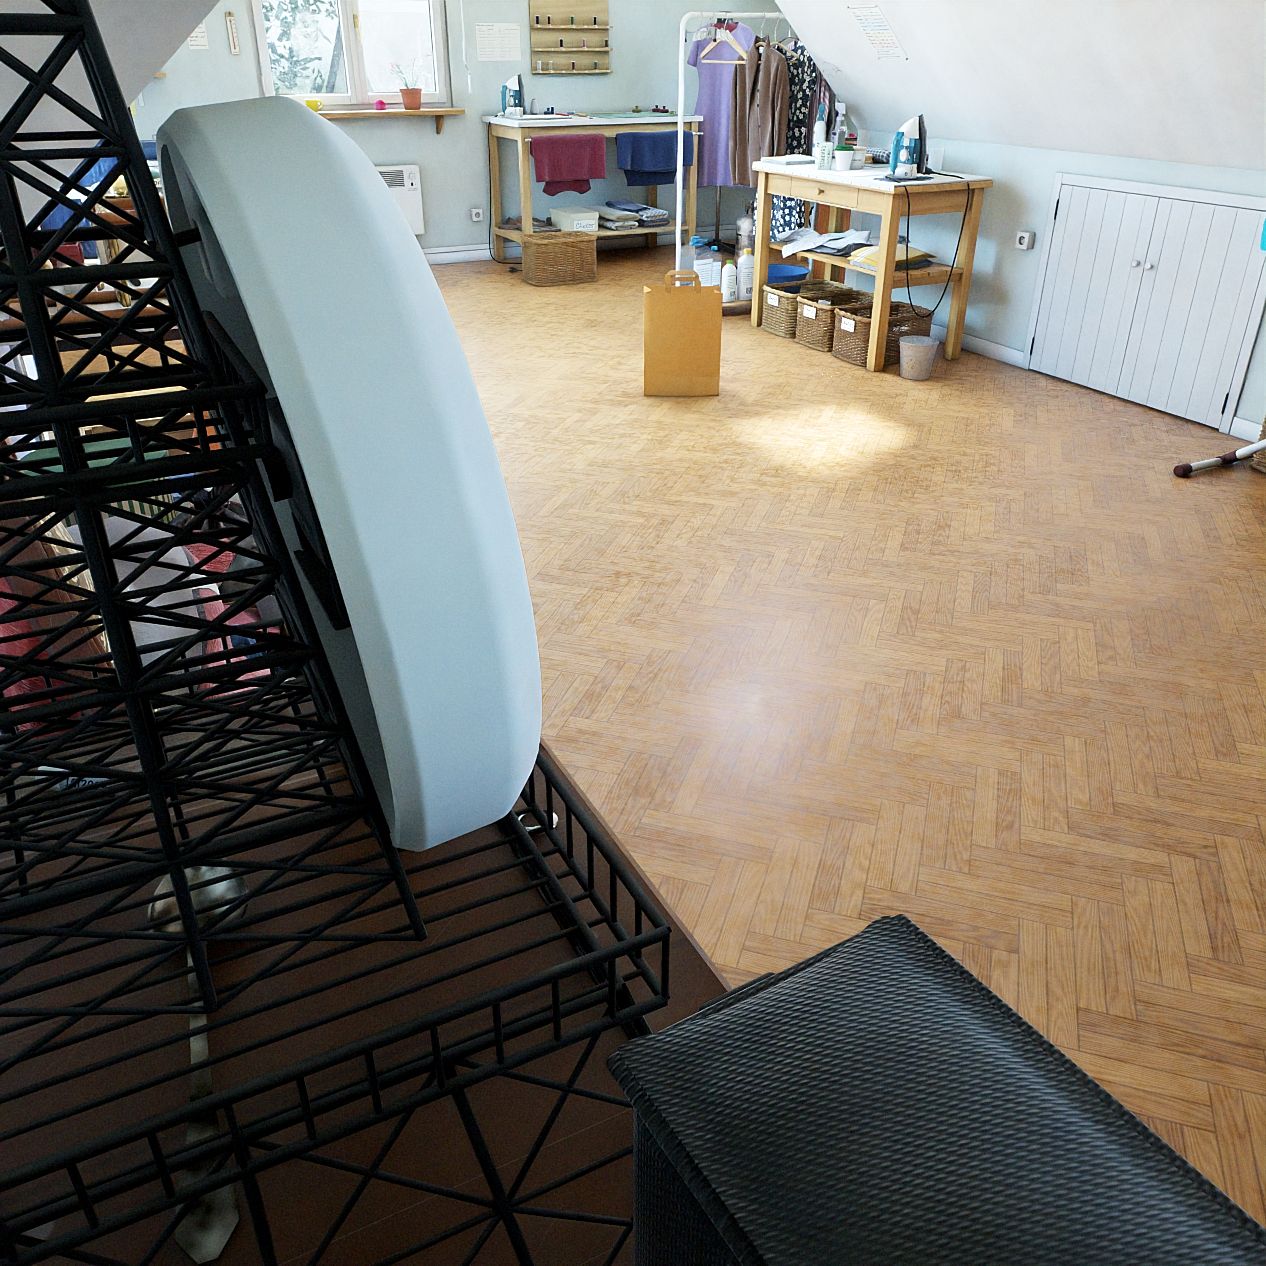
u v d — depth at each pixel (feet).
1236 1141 4.775
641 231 23.485
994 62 14.134
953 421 13.887
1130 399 14.590
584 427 13.664
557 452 12.827
